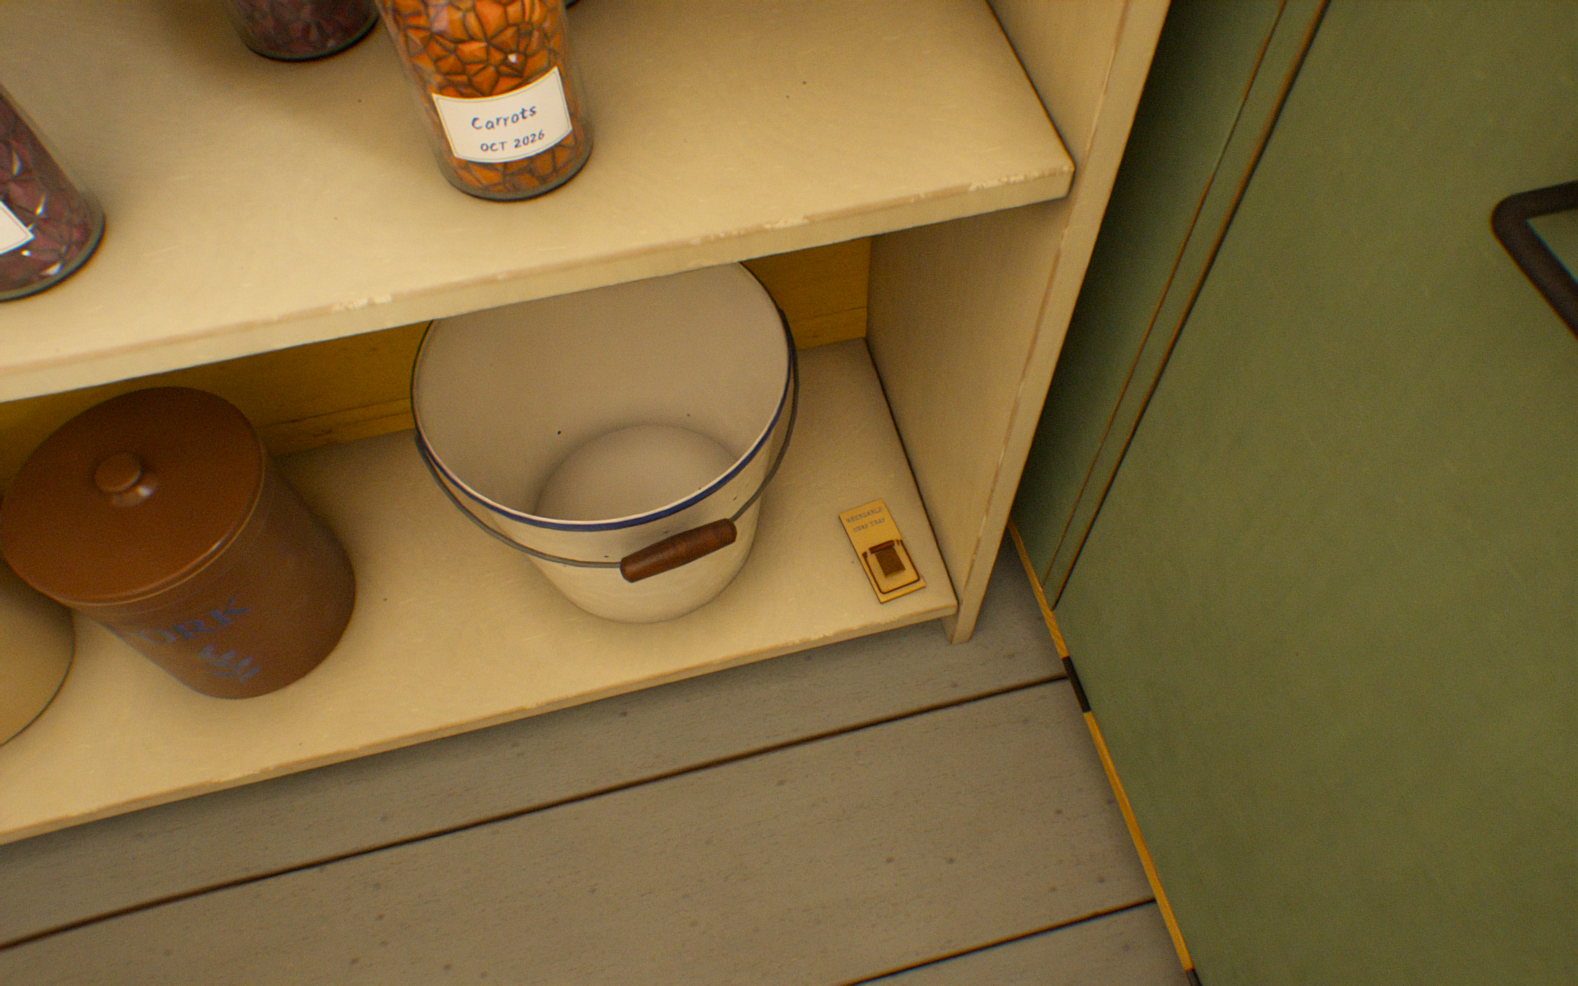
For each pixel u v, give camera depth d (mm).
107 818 999
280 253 523
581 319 961
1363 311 469
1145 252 653
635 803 1001
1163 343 655
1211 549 651
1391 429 467
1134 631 794
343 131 566
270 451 1074
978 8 614
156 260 521
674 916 950
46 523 790
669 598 932
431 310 521
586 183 545
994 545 902
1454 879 490
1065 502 876
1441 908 504
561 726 1039
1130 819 887
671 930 944
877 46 597
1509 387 397
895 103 574
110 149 561
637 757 1024
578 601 960
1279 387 544
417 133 565
